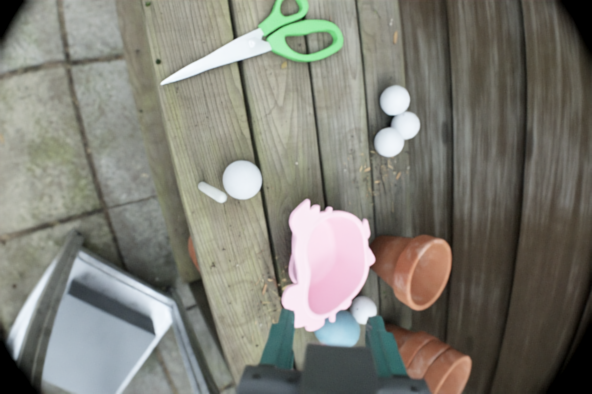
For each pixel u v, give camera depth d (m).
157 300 0.916
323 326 0.396
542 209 0.371
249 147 0.338
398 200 0.496
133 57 0.685
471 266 0.494
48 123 0.800
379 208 0.473
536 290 0.399
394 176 0.481
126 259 0.985
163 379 1.114
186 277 0.846
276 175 0.363
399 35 0.439
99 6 0.815
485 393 0.520
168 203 0.788
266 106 0.341
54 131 0.813
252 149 0.342
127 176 0.948
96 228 0.919
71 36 0.791
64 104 0.816
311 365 0.117
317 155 0.391
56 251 0.860
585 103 0.295
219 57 0.297
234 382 0.382
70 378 0.707
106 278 0.824
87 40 0.817
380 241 0.462
